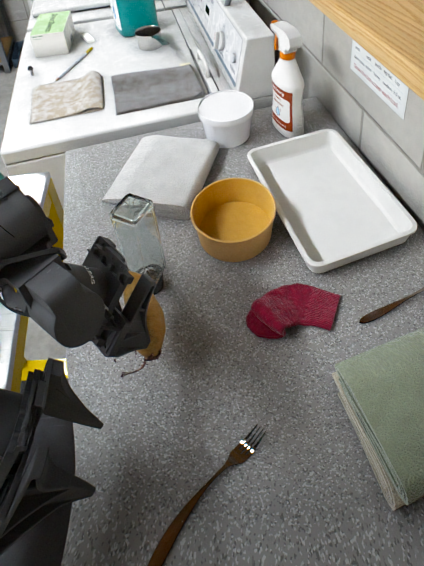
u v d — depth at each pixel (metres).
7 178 0.472
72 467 0.989
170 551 0.470
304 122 1.124
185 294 0.752
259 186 0.870
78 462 0.532
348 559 0.462
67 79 1.331
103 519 0.490
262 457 0.539
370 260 0.793
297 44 0.960
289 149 1.013
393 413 0.512
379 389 0.540
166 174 0.932
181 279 0.776
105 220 0.890
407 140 0.838
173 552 0.469
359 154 1.020
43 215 0.478
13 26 3.530
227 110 1.041
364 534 0.472
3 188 0.464
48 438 1.040
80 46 1.505
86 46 1.503
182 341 0.685
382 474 0.488
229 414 0.592
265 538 0.471
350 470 0.518
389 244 0.796
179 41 1.509
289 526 0.477
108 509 0.496
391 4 0.417
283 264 0.793
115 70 1.364
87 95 1.221
